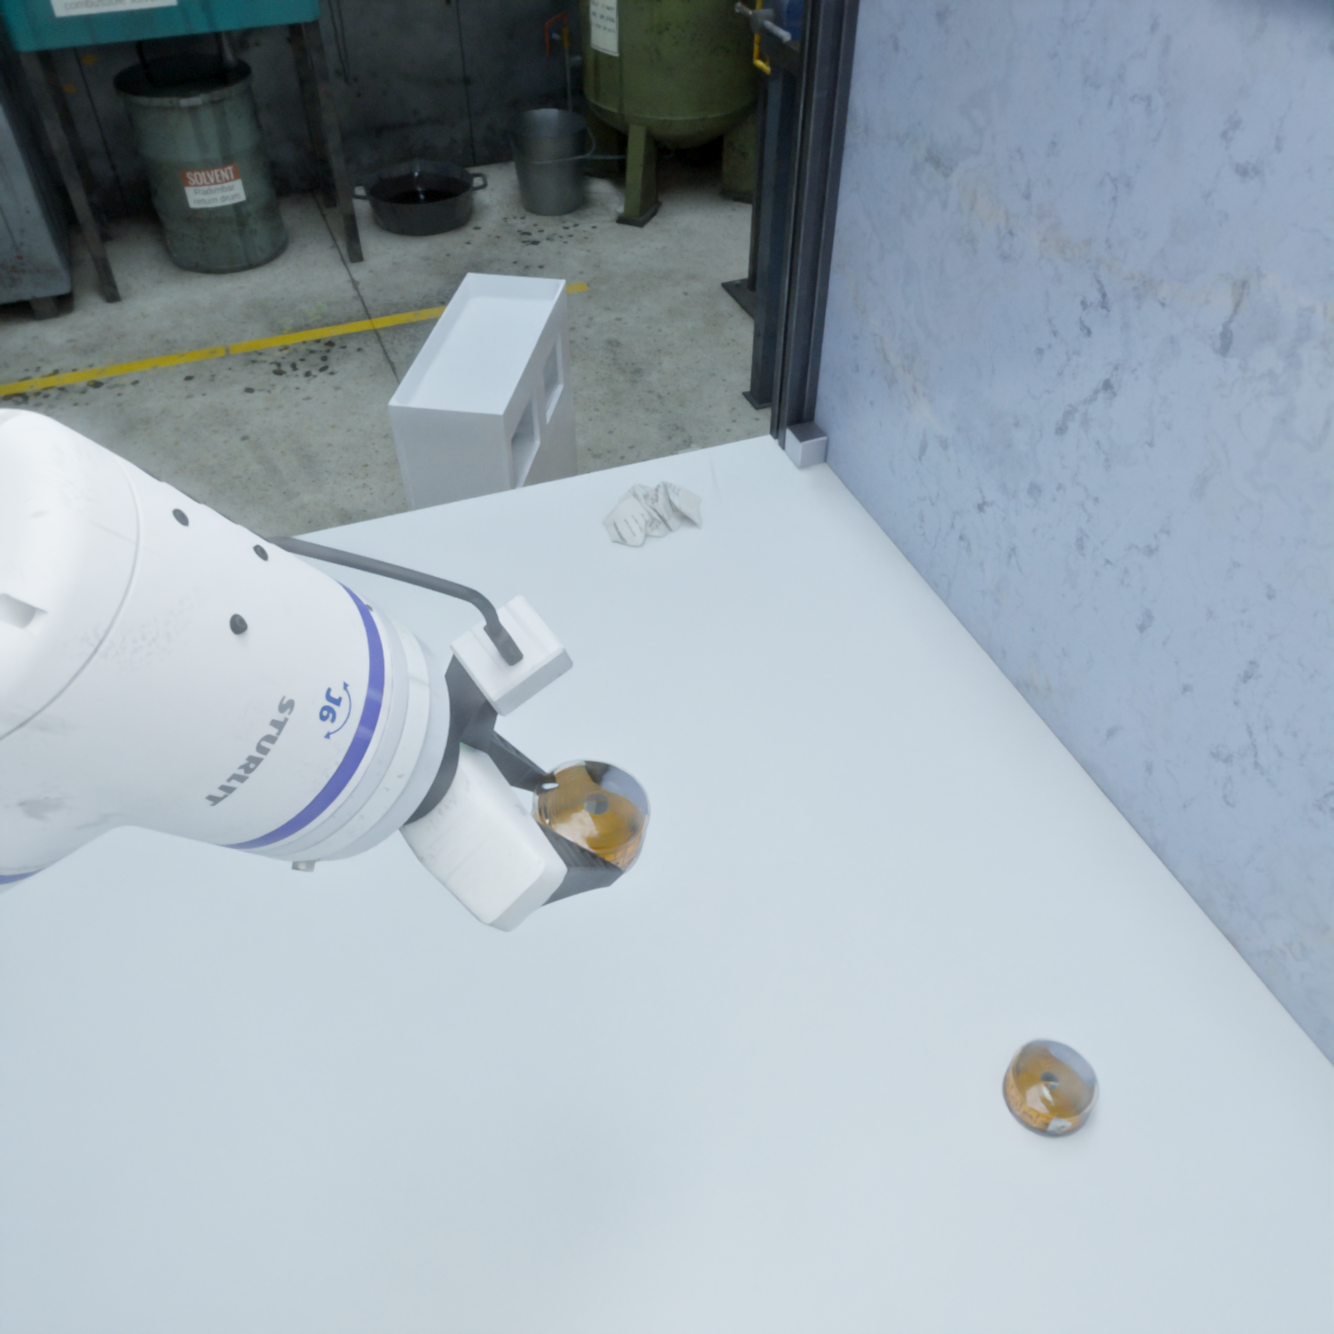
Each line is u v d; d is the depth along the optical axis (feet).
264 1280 2.376
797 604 3.902
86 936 2.963
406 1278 2.380
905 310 3.680
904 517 4.026
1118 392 2.842
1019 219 3.034
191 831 1.174
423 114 13.334
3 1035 2.765
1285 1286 2.374
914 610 3.881
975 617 3.744
